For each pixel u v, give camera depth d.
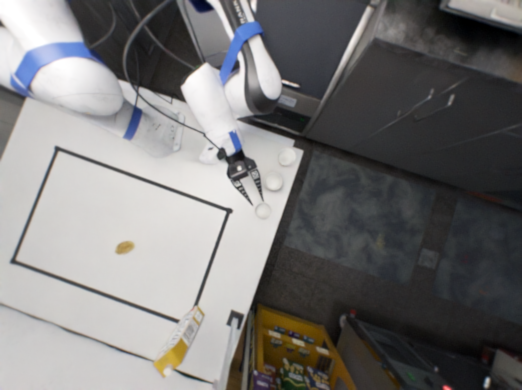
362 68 0.610
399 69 0.572
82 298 0.620
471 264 1.326
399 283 1.322
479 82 0.531
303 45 0.691
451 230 1.337
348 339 1.079
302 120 1.056
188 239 0.626
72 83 0.265
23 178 0.638
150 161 0.638
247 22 0.262
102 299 0.619
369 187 1.353
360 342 0.984
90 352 0.574
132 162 0.638
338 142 1.181
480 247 1.330
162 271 0.622
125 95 0.649
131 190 0.634
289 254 1.339
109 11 0.939
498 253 1.328
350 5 0.570
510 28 0.409
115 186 0.635
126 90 0.650
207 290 0.619
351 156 1.367
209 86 0.306
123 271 0.623
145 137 0.510
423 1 0.497
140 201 0.633
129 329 0.614
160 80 1.400
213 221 0.628
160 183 0.635
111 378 0.528
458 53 0.491
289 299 1.325
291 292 1.327
